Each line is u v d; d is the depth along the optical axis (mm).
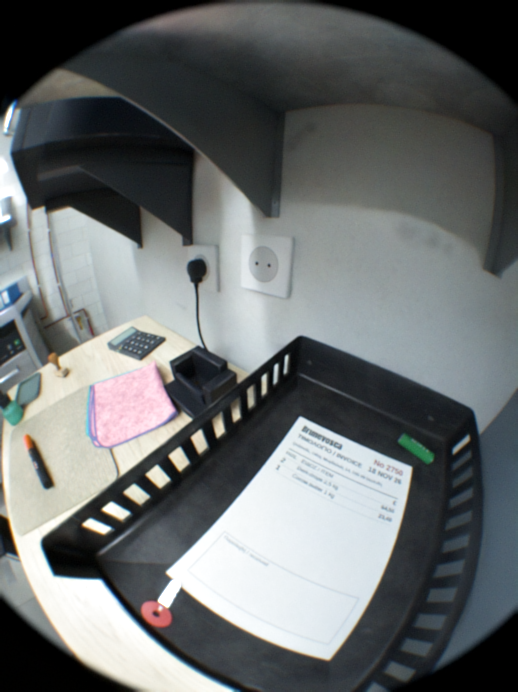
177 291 428
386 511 128
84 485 162
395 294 183
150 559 87
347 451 187
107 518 85
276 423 218
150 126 118
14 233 385
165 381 357
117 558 77
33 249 570
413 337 189
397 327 197
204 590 75
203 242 311
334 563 96
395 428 210
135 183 183
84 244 892
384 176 125
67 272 870
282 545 113
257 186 176
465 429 149
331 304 236
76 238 818
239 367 410
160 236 378
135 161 160
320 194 174
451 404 168
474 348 143
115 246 583
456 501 134
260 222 235
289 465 176
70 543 53
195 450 155
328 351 247
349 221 174
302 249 223
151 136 132
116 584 56
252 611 63
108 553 77
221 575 88
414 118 61
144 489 114
